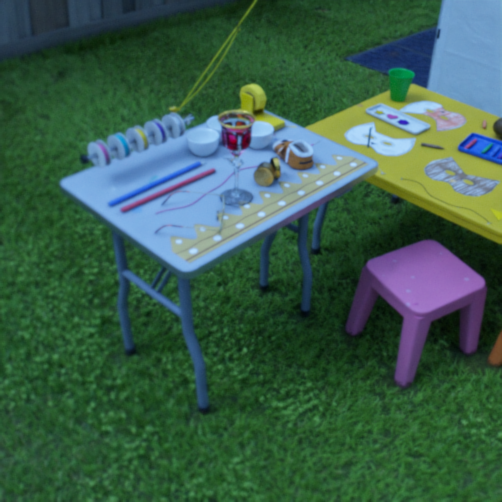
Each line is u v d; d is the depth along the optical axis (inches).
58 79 123.90
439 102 90.37
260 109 70.00
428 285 68.41
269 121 68.67
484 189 72.05
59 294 73.22
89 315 71.79
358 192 101.82
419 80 142.99
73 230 85.18
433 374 71.93
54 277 76.78
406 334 66.67
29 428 57.61
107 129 108.87
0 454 54.21
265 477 57.67
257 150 64.87
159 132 58.89
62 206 89.10
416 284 68.34
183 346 70.55
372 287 70.22
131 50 138.50
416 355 67.69
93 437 58.30
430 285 68.45
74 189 55.20
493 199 70.56
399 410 66.91
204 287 78.81
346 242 90.87
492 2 106.47
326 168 63.50
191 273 48.59
